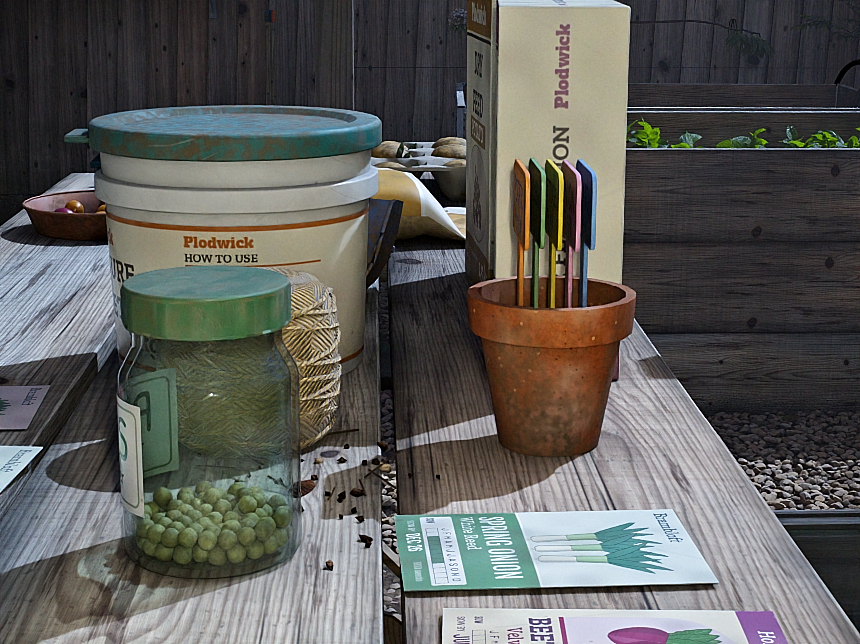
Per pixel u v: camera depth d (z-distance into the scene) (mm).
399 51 5319
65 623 519
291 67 5325
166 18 5269
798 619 528
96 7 5247
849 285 3340
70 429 732
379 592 548
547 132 792
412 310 978
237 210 765
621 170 796
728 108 4138
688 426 742
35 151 5346
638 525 607
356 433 726
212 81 5315
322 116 869
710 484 661
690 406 775
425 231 1189
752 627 515
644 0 5315
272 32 5286
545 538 591
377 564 573
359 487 654
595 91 787
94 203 1311
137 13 5261
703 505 636
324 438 719
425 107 5365
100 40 5274
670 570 562
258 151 759
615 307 676
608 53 783
